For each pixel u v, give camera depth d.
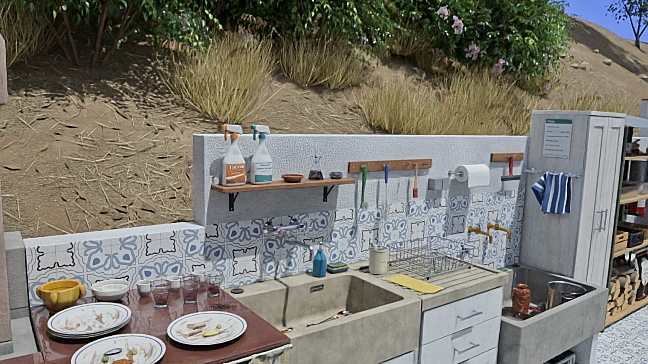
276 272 2.387
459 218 3.216
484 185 3.124
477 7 5.604
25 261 1.723
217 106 3.172
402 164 2.801
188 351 1.460
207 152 2.093
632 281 4.286
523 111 5.161
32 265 1.728
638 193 4.241
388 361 2.094
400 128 3.820
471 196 3.265
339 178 2.433
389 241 2.841
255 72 3.422
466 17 5.226
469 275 2.555
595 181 3.422
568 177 3.342
